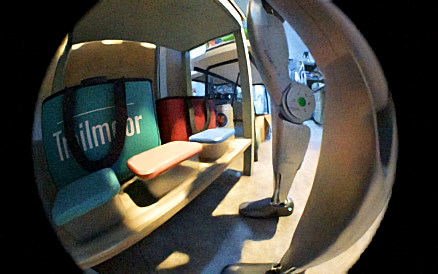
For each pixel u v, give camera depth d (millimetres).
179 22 271
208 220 327
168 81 590
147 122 253
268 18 131
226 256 196
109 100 160
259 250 197
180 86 674
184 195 185
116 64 359
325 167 52
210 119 476
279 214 292
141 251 180
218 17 267
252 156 541
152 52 525
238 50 404
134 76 481
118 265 93
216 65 705
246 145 442
